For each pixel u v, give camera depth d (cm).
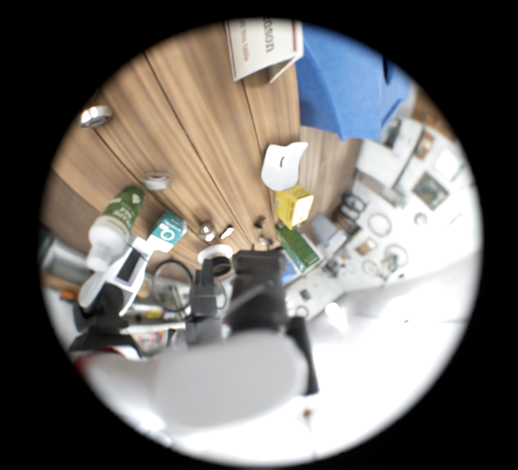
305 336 9.4
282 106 14.9
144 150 10.6
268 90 11.1
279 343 6.2
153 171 14.6
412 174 66.3
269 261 20.2
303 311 478.4
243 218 40.0
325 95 14.4
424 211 68.9
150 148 11.1
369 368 57.4
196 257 42.8
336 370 97.0
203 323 7.0
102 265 5.7
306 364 6.6
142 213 18.9
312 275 556.0
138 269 27.6
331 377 88.1
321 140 88.5
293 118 18.1
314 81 11.7
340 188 190.2
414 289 93.3
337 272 483.3
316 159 109.6
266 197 37.3
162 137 11.1
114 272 16.8
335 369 100.6
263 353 5.5
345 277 430.2
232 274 252.9
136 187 13.7
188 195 23.6
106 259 6.3
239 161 23.5
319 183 149.3
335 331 225.4
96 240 5.4
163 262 114.6
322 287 512.0
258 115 15.7
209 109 11.3
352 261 346.3
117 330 11.9
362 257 288.2
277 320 9.9
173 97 6.4
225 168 23.3
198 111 10.7
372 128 15.1
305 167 114.2
